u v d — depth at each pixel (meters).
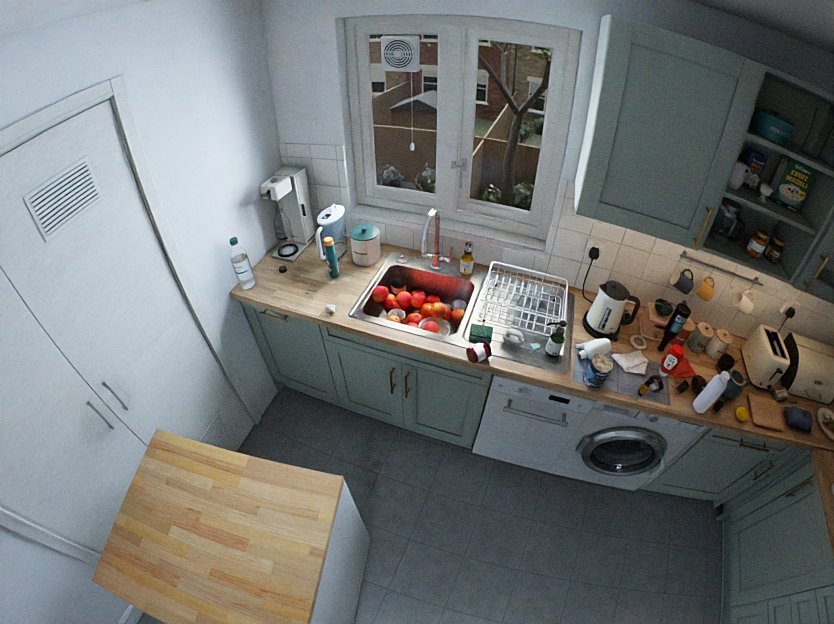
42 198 0.762
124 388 1.257
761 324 1.392
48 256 0.840
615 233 1.498
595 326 1.520
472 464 2.086
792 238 0.964
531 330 1.550
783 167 0.860
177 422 1.595
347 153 1.763
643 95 0.863
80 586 0.991
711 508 1.672
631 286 1.630
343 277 1.848
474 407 1.746
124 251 1.143
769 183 0.996
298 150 1.813
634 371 1.388
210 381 1.794
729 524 1.515
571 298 1.716
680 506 1.730
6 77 0.525
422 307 1.824
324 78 1.496
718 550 1.472
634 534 1.667
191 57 1.106
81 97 0.760
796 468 1.099
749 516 1.316
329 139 1.720
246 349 2.042
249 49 1.365
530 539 1.738
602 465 1.723
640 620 1.304
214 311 1.723
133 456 1.331
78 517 1.026
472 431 1.898
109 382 1.178
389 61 1.413
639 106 0.892
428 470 2.070
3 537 0.694
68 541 0.956
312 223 2.026
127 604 1.247
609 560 1.586
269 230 1.981
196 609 0.778
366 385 1.975
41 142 0.702
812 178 0.796
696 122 0.833
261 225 1.903
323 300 1.735
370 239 1.805
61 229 0.861
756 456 1.244
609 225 1.486
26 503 0.800
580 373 1.408
